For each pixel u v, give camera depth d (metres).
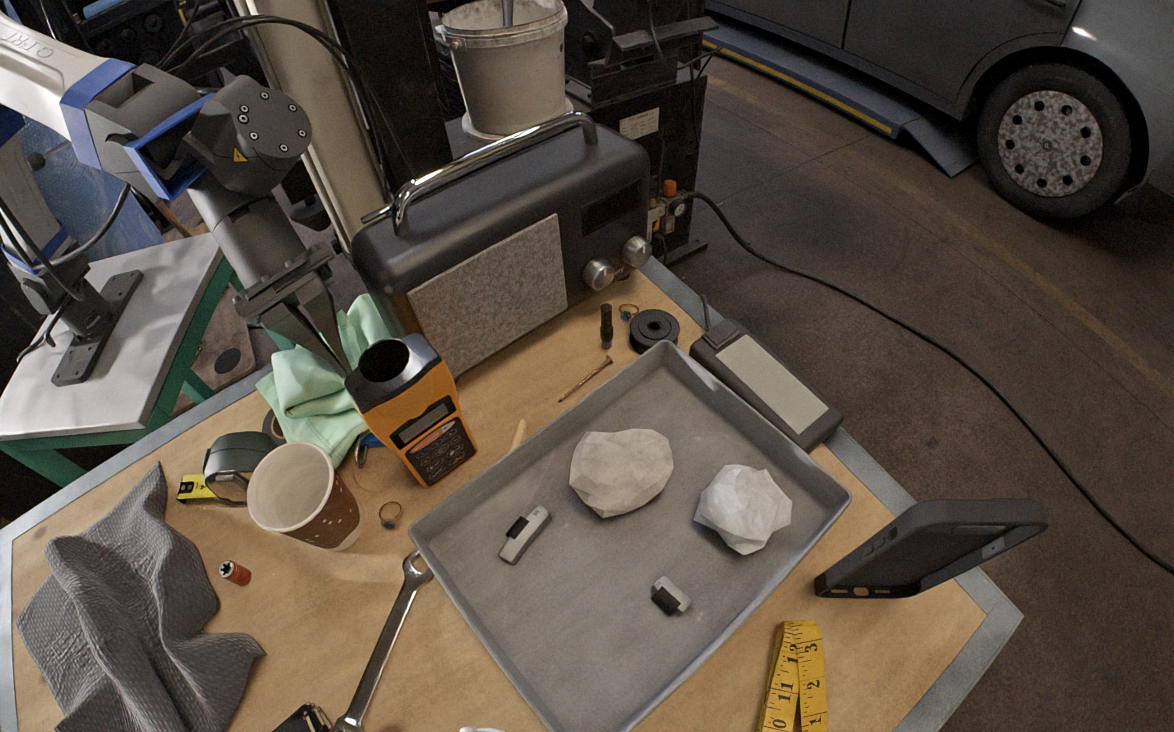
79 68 0.252
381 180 0.859
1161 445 1.061
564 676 0.315
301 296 0.329
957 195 1.759
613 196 0.417
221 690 0.292
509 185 0.385
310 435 0.416
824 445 0.409
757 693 0.303
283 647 0.330
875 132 2.046
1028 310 1.389
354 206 0.857
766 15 2.246
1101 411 1.150
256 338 1.485
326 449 0.398
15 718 0.273
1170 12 0.894
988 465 1.098
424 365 0.307
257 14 0.564
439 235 0.355
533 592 0.351
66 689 0.294
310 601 0.352
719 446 0.411
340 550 0.377
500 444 0.428
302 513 0.378
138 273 0.605
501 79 0.864
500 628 0.336
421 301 0.358
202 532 0.386
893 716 0.282
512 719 0.303
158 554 0.359
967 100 1.659
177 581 0.329
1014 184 1.664
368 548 0.378
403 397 0.307
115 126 0.258
